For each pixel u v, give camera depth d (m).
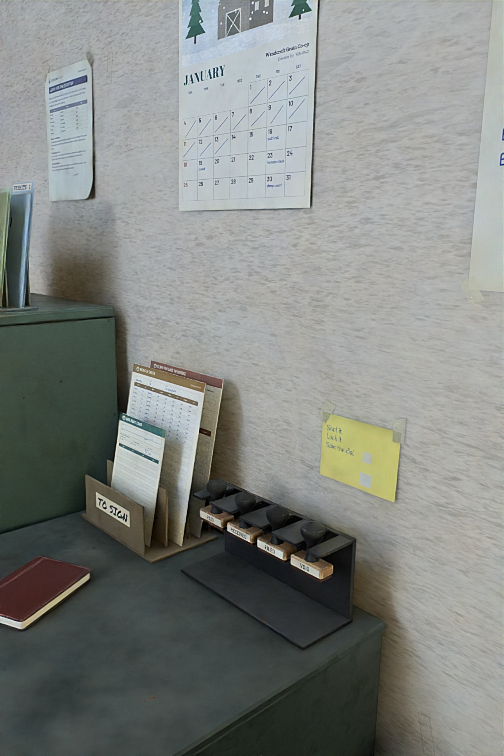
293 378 1.024
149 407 1.179
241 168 1.044
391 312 0.871
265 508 0.959
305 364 1.001
